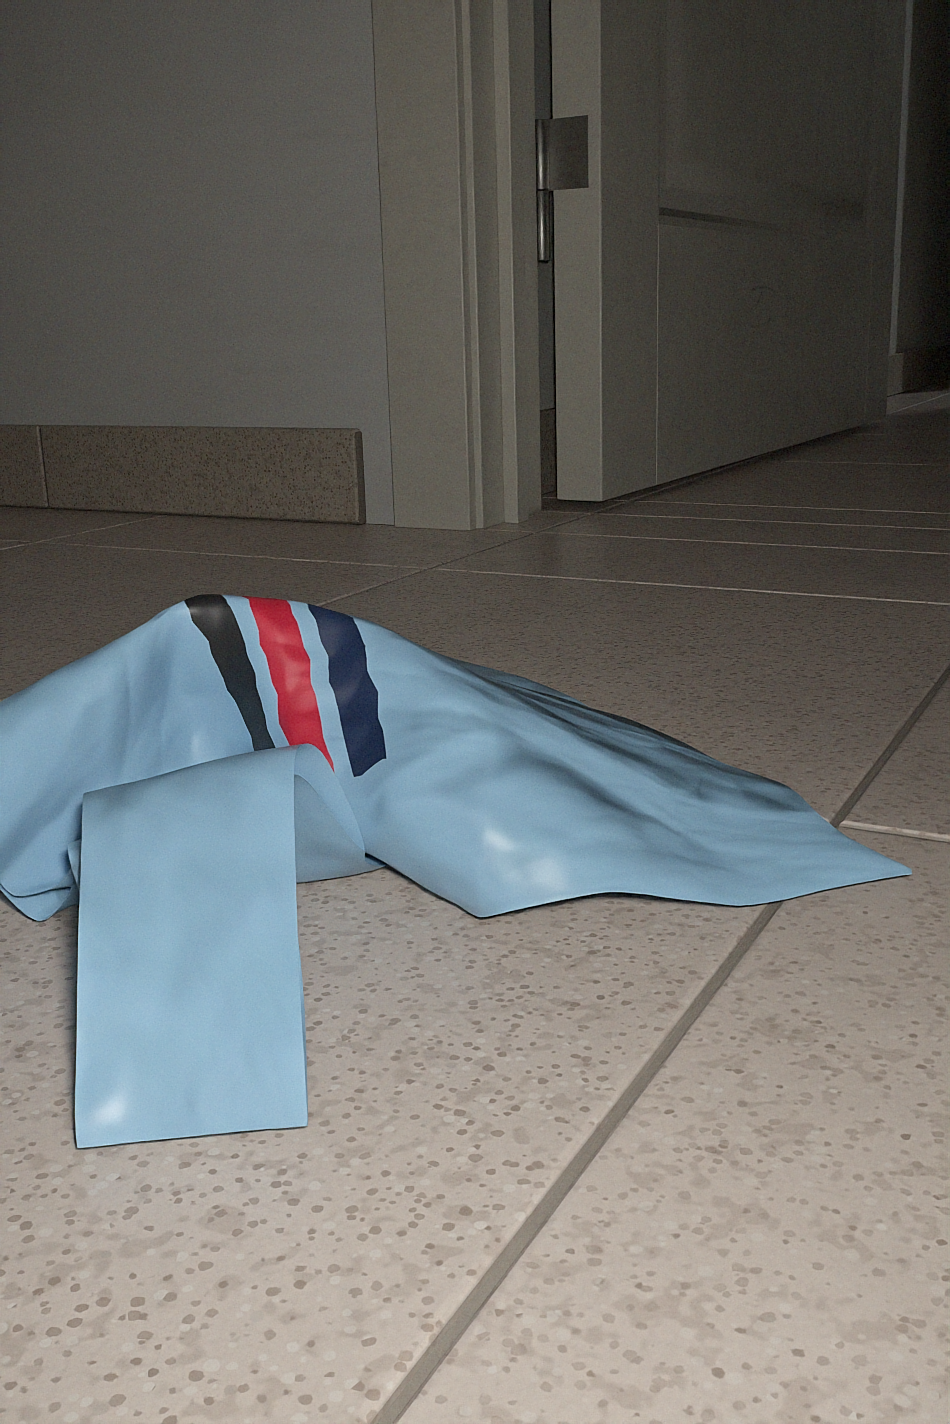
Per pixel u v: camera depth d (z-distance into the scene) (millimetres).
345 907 355
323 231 988
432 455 980
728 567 813
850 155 1528
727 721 506
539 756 350
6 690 581
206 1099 250
